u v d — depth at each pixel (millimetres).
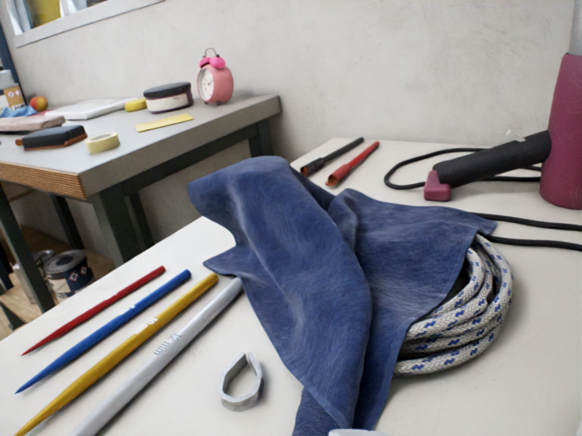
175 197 1336
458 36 661
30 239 2233
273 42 872
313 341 300
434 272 363
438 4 656
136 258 503
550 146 457
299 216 365
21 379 331
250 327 359
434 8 662
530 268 375
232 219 442
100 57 1249
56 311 419
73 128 771
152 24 1055
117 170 621
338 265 332
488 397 259
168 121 801
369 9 725
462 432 240
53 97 1537
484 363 285
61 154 698
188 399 294
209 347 343
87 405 298
